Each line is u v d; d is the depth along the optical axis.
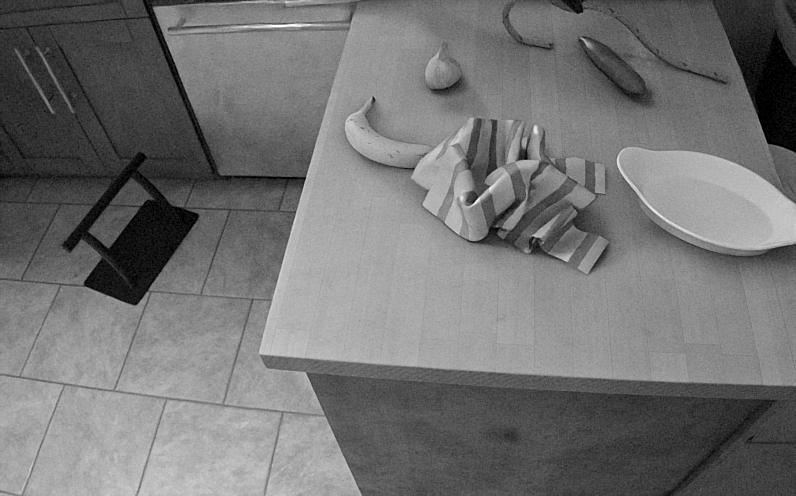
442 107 0.932
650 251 0.747
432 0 1.113
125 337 1.822
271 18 1.531
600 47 0.942
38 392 1.729
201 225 2.062
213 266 1.955
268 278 1.909
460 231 0.775
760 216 0.755
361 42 1.050
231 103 1.781
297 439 1.595
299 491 1.512
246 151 1.937
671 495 1.093
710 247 0.729
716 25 1.015
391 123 0.920
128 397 1.702
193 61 1.669
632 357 0.666
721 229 0.748
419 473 1.138
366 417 0.937
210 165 2.002
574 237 0.765
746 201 0.771
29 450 1.620
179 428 1.636
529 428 0.898
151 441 1.618
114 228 2.090
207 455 1.585
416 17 1.083
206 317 1.843
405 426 0.948
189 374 1.732
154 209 2.109
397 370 0.695
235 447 1.593
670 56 0.944
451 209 0.780
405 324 0.717
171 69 1.698
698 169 0.798
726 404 0.769
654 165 0.802
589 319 0.699
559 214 0.736
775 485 1.400
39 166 2.104
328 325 0.724
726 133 0.857
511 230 0.777
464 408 0.865
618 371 0.658
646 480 1.043
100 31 1.602
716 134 0.857
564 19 1.048
